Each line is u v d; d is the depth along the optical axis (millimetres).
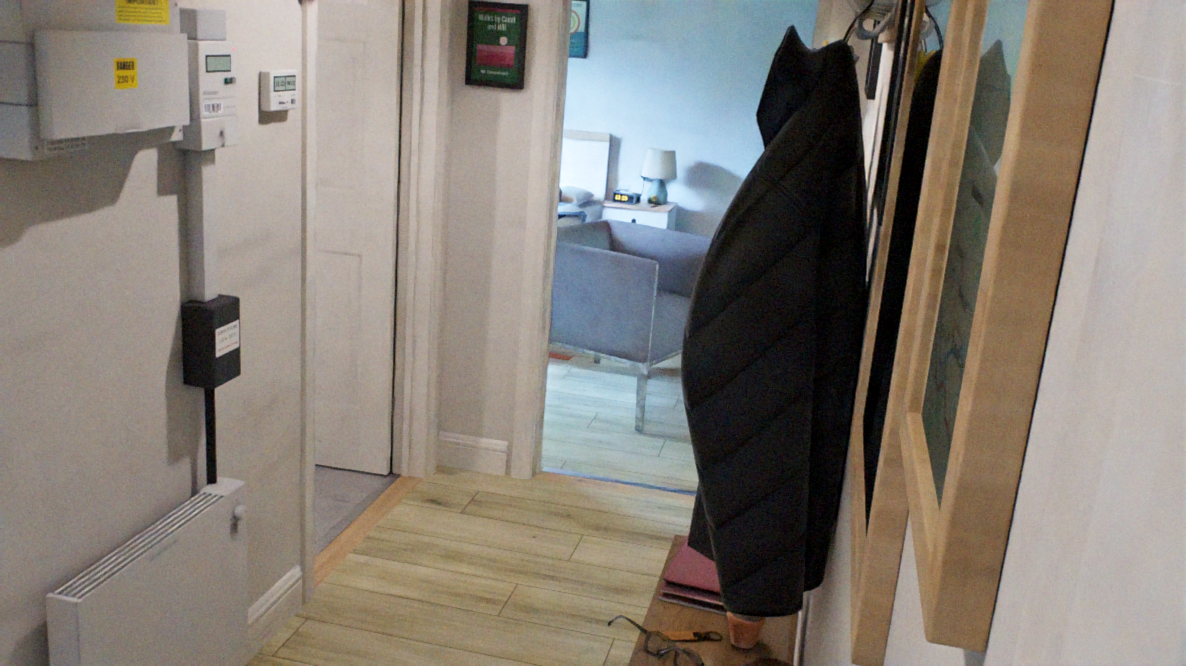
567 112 7040
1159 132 189
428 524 3508
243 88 2359
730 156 6870
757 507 1445
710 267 1415
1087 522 201
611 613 3058
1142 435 186
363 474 3848
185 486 2344
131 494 2156
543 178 3620
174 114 1943
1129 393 189
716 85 6780
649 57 6832
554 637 2916
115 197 1986
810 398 1439
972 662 382
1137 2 279
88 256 1934
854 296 1481
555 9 3472
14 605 1867
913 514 445
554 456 4141
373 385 3758
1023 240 324
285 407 2749
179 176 2171
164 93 1906
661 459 4192
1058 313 321
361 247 3636
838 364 1486
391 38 3434
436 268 3664
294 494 2865
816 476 1507
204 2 2176
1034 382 333
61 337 1893
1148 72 201
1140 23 273
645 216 6675
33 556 1898
